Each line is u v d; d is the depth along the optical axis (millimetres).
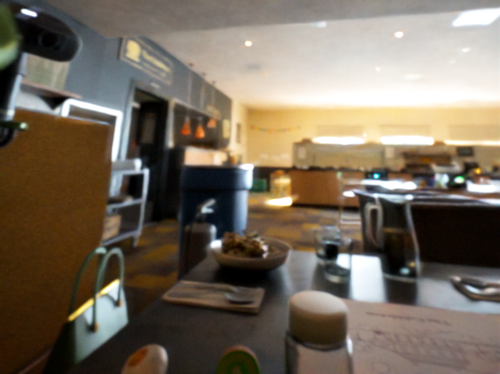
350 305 612
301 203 7116
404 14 3151
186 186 2334
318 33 4622
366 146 7799
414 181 4202
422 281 754
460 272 826
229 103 9321
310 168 7894
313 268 826
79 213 1025
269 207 6956
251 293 641
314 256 933
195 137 11920
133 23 3523
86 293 1051
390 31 4489
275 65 6195
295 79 7191
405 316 573
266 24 3460
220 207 2242
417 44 4941
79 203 1026
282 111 11461
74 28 3423
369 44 4992
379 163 7624
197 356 441
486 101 9016
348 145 7899
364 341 488
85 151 1066
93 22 3524
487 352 468
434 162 7370
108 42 3977
